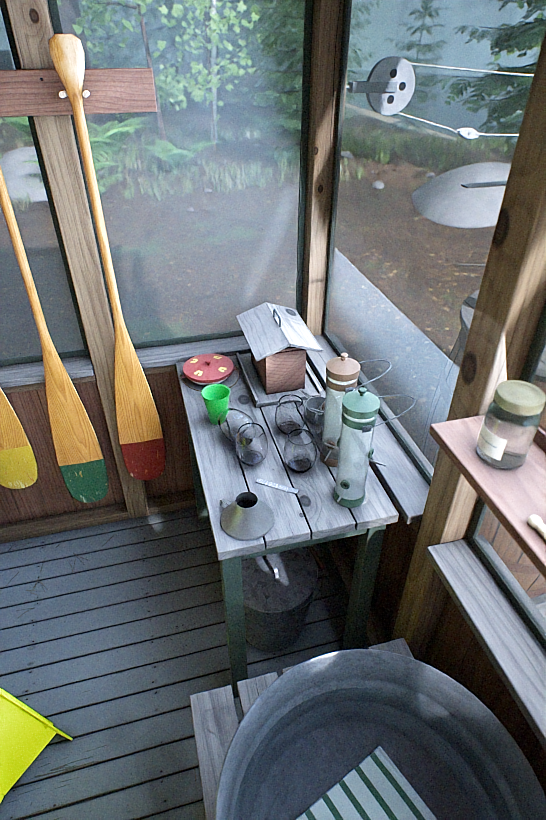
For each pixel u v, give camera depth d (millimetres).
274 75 7622
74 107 1310
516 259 822
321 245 1789
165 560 2130
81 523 2241
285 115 7274
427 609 1374
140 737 1606
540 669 972
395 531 1620
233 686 1651
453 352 1450
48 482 2155
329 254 1794
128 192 6479
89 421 1867
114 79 1351
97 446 1938
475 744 1019
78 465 1961
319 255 1809
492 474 856
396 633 1557
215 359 1799
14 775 1417
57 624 1903
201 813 1453
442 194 5918
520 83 5742
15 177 6417
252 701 1250
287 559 1753
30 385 1809
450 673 1409
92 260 1620
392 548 1664
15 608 1954
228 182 7024
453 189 5864
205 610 1950
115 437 2028
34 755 1468
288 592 1659
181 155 7272
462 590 1106
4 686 1727
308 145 1645
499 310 880
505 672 969
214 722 1213
